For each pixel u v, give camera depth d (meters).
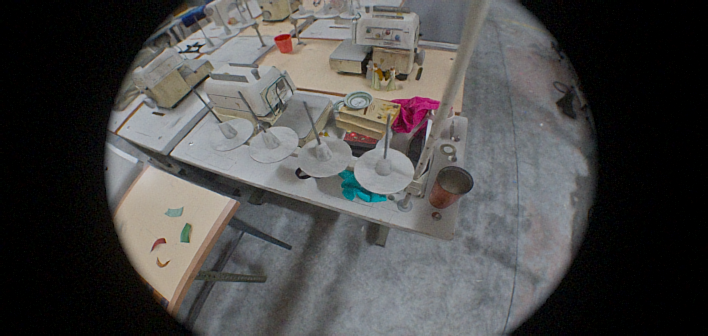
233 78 0.617
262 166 0.770
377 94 0.943
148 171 0.807
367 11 0.844
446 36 1.222
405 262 1.213
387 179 0.476
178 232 0.642
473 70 2.237
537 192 1.374
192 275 0.572
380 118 0.665
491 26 2.928
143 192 0.746
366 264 1.225
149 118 1.028
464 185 0.547
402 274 1.176
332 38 1.323
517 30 2.860
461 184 0.561
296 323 1.064
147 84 0.870
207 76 1.158
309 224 1.394
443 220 0.605
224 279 0.783
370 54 0.986
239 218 1.454
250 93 0.607
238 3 1.851
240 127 0.615
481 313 1.010
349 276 1.194
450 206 0.627
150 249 0.610
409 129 0.782
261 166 0.770
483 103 1.920
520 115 1.802
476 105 1.910
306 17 1.123
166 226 0.657
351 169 0.517
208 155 0.825
